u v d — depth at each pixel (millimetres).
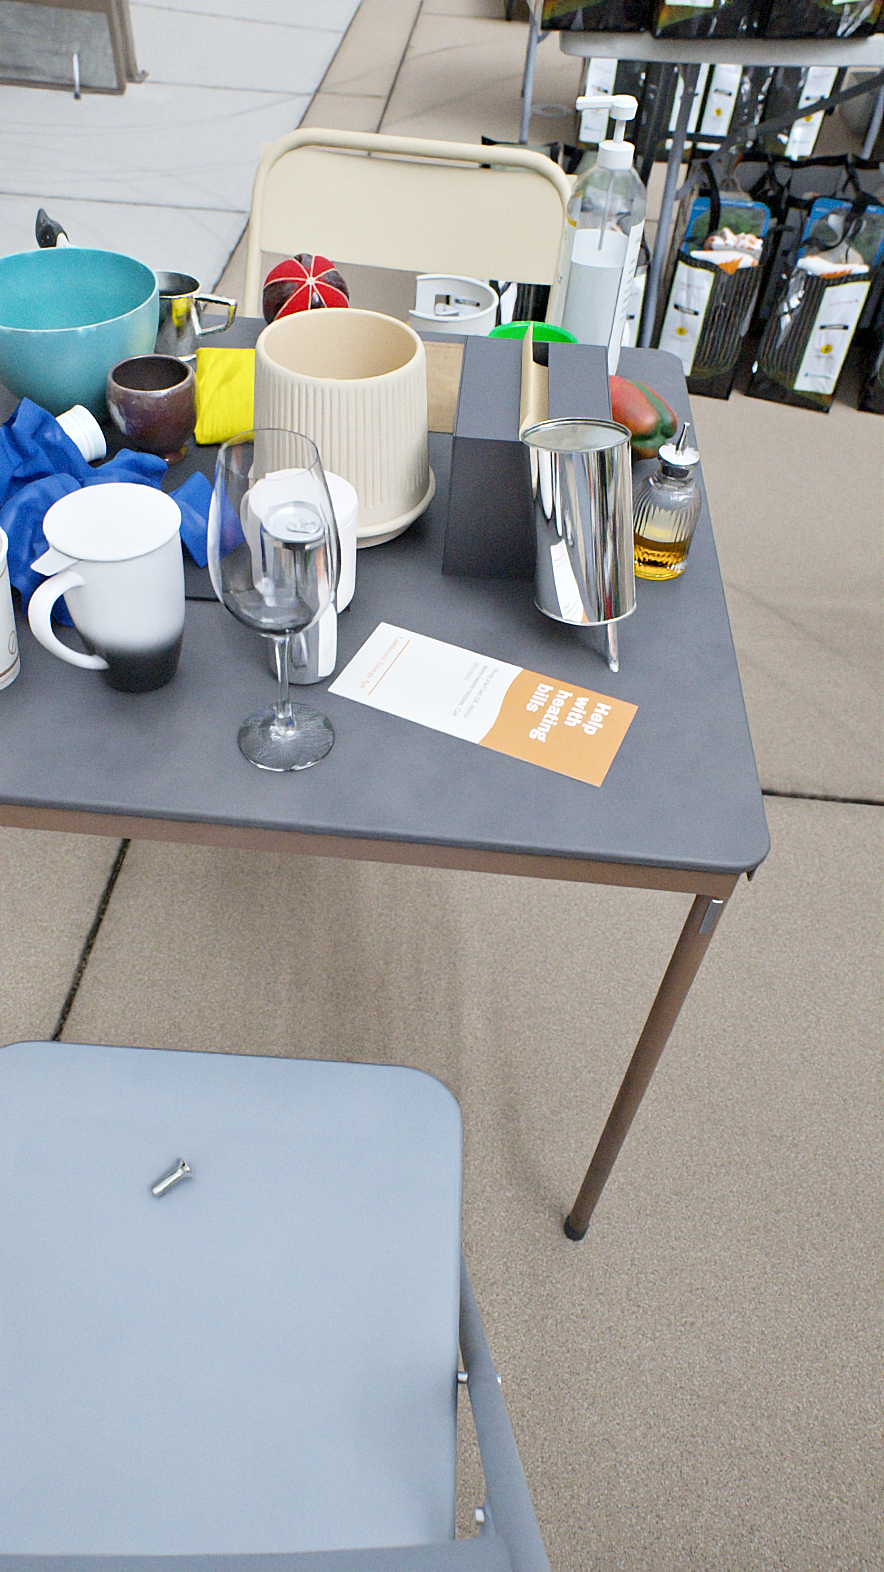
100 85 4099
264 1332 750
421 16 5157
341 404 828
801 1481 1078
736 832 723
